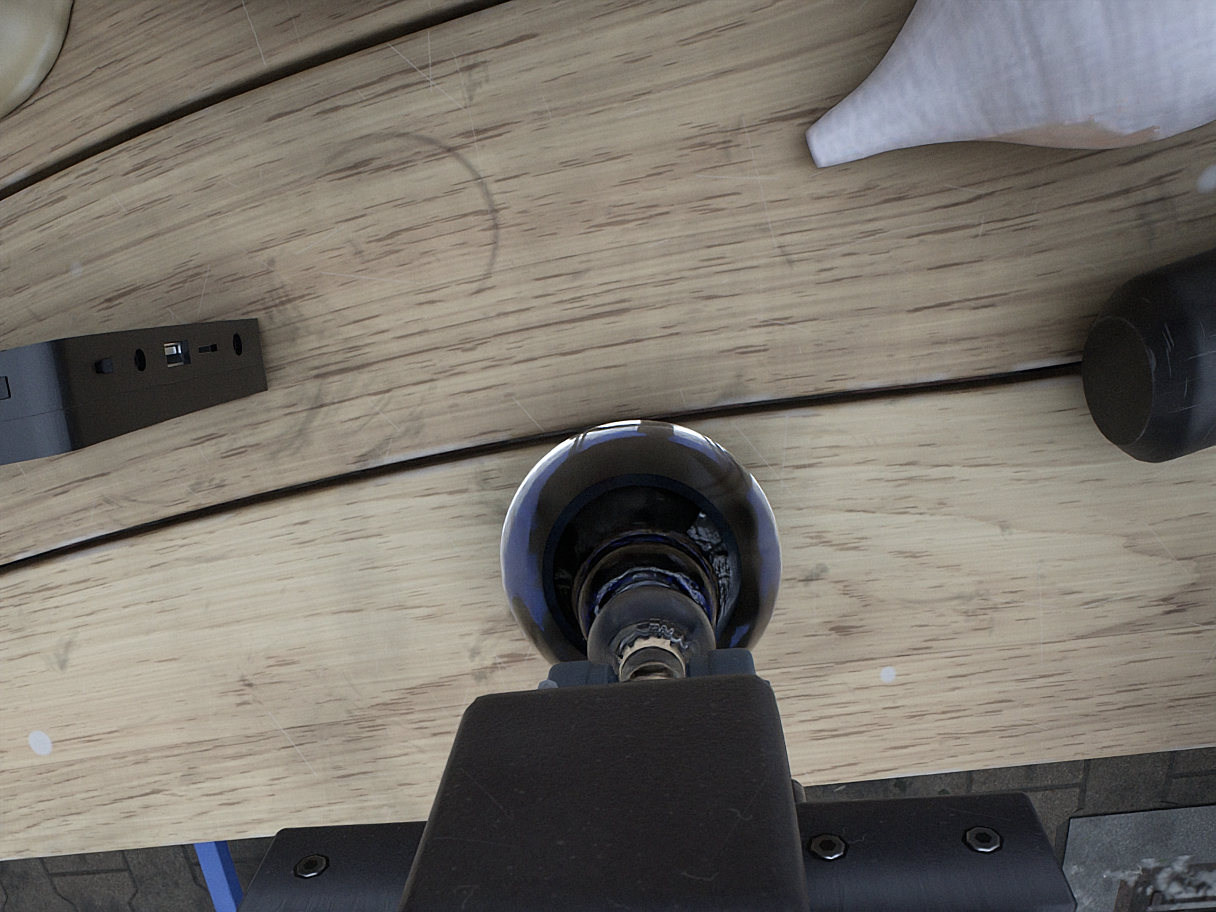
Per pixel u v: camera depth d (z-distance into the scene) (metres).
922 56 0.155
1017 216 0.180
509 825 0.075
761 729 0.075
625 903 0.064
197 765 0.343
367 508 0.275
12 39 0.212
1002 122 0.153
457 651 0.291
